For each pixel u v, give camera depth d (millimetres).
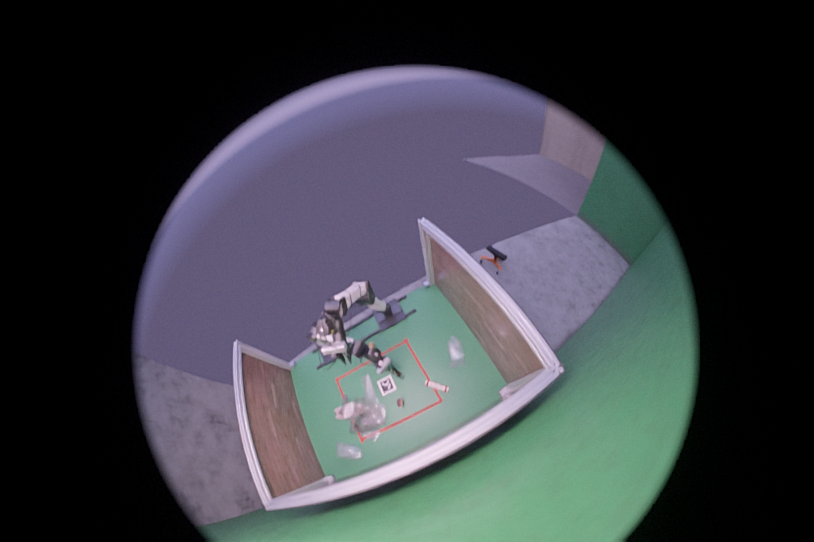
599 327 840
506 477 298
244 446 544
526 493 206
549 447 290
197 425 936
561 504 131
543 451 294
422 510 343
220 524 428
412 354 1161
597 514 74
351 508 557
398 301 1302
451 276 968
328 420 1094
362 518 416
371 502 560
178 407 768
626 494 62
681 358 82
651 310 276
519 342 680
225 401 1508
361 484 464
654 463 54
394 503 466
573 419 310
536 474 237
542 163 3738
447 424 989
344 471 964
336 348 607
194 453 731
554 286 1962
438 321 1210
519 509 179
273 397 941
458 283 938
